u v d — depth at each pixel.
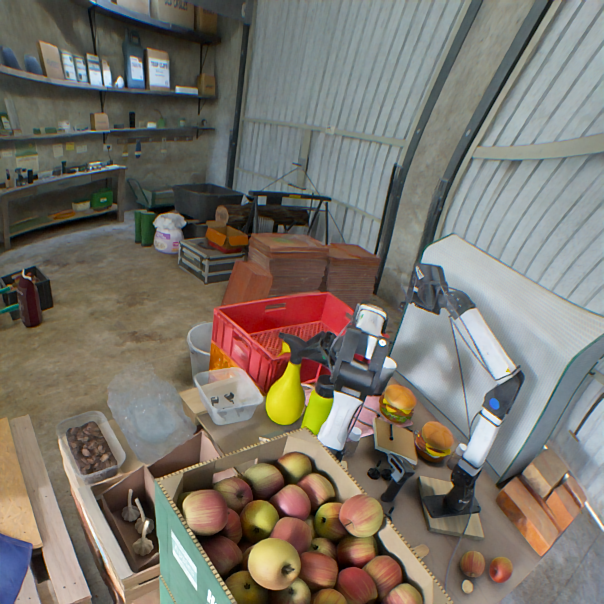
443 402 1.327
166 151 3.522
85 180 3.222
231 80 2.889
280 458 0.784
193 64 2.935
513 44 1.570
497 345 0.768
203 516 0.641
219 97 3.089
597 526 1.967
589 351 0.782
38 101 2.688
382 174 2.269
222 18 2.791
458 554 1.083
